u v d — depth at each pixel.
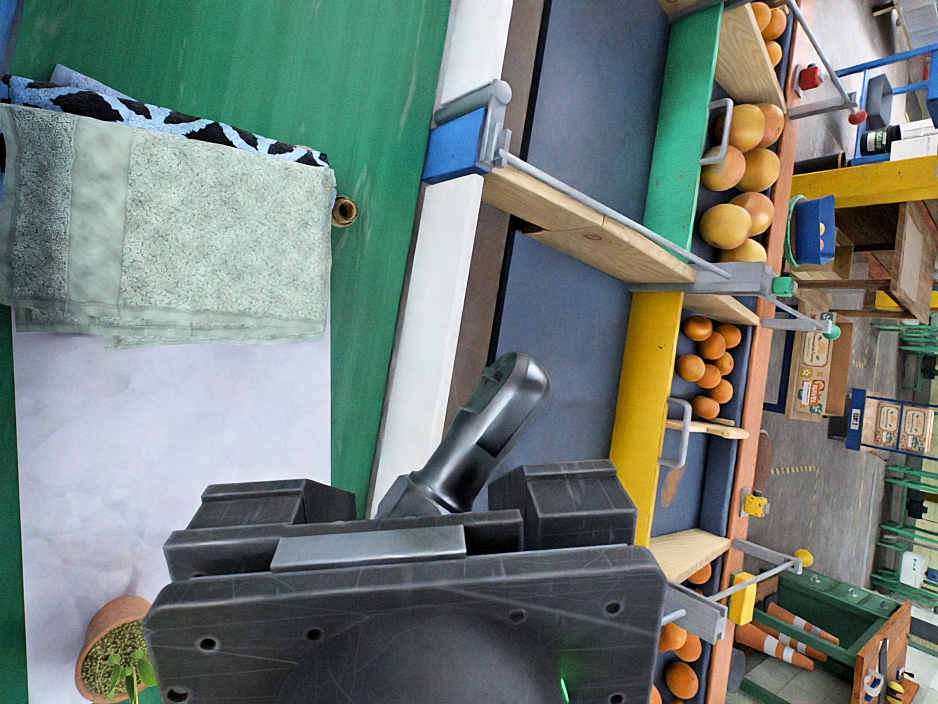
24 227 0.331
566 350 0.842
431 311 0.514
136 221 0.354
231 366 0.444
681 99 0.976
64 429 0.371
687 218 0.927
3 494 0.353
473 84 0.521
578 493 0.127
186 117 0.381
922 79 7.108
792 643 3.479
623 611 0.102
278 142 0.426
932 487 7.203
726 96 1.237
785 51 1.298
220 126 0.396
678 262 0.818
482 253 0.648
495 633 0.096
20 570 0.361
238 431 0.451
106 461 0.389
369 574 0.098
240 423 0.452
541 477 0.132
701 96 0.945
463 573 0.098
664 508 1.165
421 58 0.552
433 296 0.515
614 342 0.959
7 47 0.343
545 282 0.783
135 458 0.402
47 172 0.330
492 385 0.217
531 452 0.792
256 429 0.461
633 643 0.106
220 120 0.426
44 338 0.361
